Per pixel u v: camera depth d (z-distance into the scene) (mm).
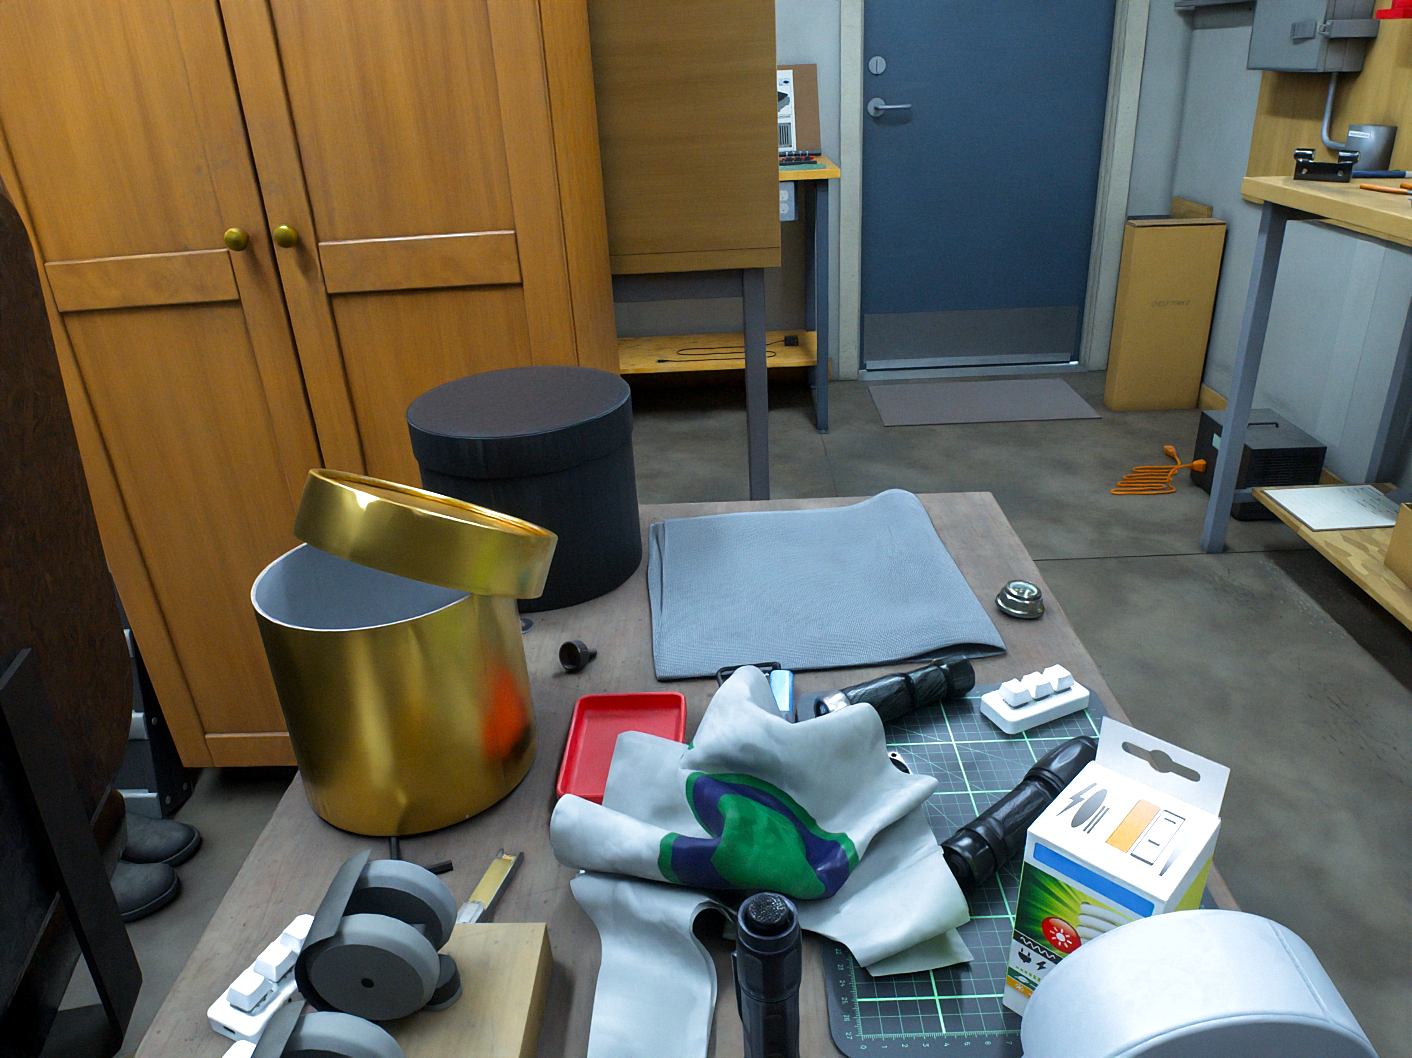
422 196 1239
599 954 514
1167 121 3349
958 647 756
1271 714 1801
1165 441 3057
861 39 3257
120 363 1346
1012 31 3304
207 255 1269
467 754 591
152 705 1650
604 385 874
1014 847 539
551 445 781
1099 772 447
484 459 778
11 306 797
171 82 1180
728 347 3496
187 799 1746
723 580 864
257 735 1631
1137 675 1940
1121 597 2215
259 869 581
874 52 3345
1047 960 436
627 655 776
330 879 571
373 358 1338
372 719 557
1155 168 3421
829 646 761
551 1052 462
